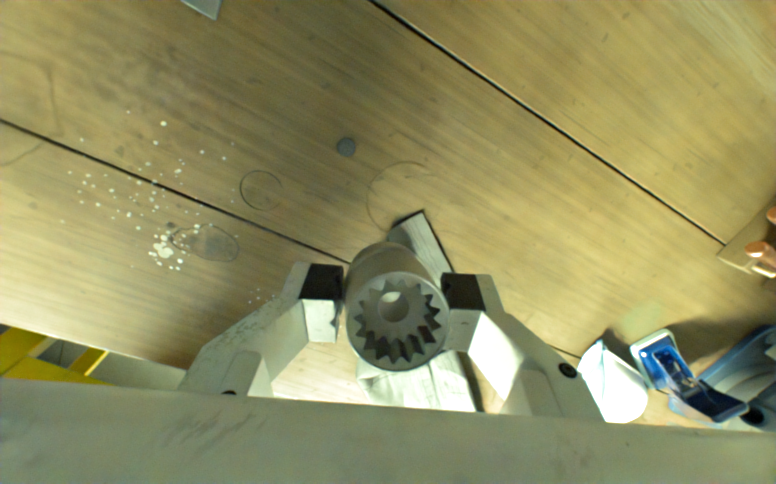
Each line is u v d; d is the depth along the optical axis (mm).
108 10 213
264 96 244
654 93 274
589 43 251
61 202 262
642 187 317
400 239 306
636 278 362
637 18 247
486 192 297
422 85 252
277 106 248
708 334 417
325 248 305
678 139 294
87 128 241
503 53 248
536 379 64
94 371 1447
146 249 287
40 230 270
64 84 228
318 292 83
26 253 278
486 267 334
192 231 285
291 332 82
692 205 327
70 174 254
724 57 267
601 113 276
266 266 307
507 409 69
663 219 331
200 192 270
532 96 264
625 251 344
